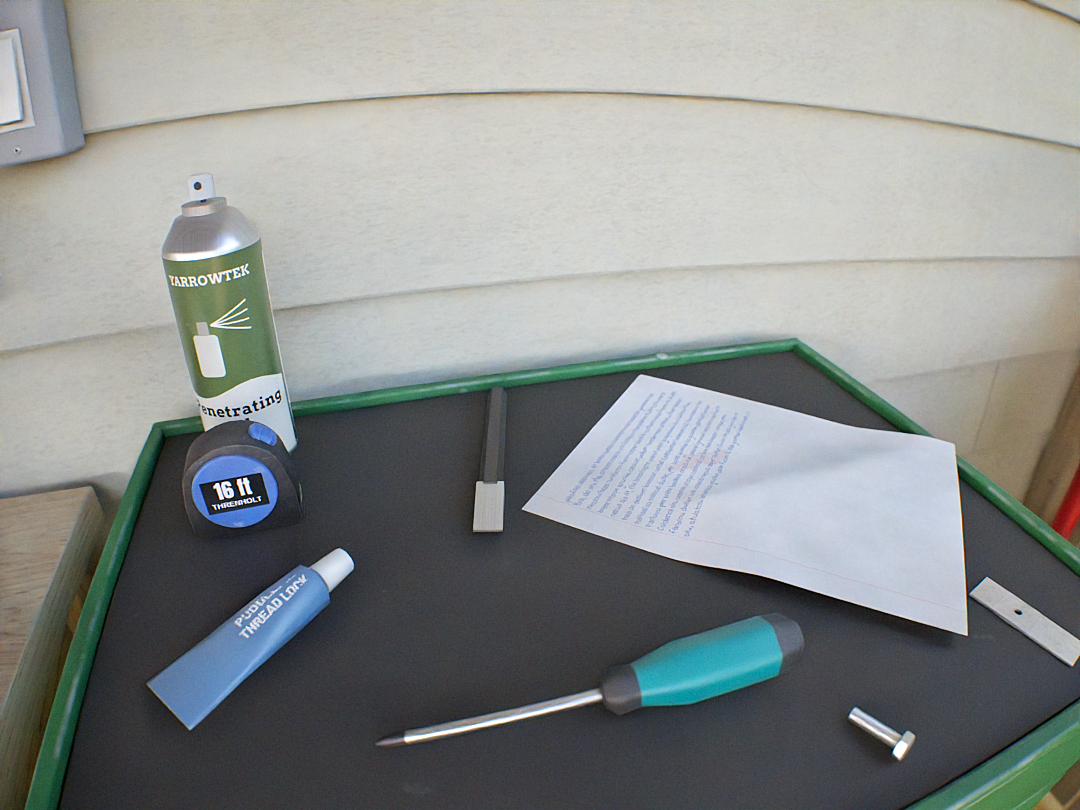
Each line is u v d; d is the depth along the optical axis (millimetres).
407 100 475
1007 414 942
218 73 410
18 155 348
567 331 620
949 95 610
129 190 432
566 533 397
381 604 340
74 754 238
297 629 308
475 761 261
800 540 378
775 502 410
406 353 579
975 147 665
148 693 274
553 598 349
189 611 324
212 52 402
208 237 355
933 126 634
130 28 373
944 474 438
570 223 562
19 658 333
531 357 620
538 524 404
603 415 521
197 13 386
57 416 492
